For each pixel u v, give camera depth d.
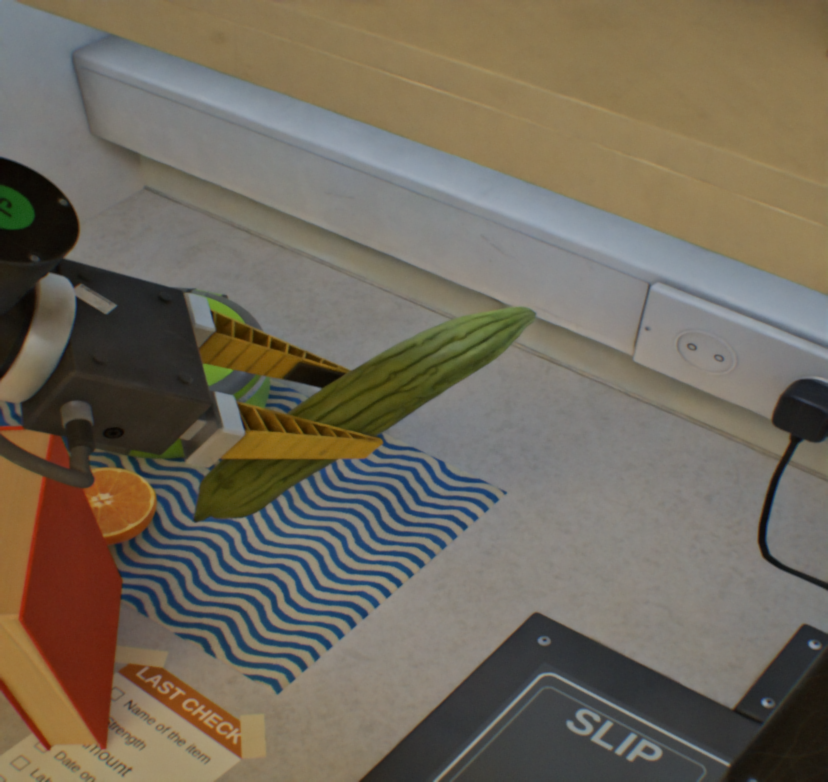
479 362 0.610
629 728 0.753
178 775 0.738
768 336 0.767
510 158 0.501
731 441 0.944
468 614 0.828
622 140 0.460
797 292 0.784
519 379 0.990
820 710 0.358
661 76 0.473
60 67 1.000
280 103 0.938
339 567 0.854
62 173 1.075
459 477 0.914
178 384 0.510
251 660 0.799
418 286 1.039
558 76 0.471
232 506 0.588
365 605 0.831
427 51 0.484
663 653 0.806
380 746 0.755
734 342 0.788
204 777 0.737
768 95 0.464
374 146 0.896
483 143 0.504
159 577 0.845
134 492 0.861
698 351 0.814
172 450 0.899
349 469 0.919
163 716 0.767
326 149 0.900
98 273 0.539
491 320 0.612
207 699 0.777
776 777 0.342
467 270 0.906
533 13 0.508
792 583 0.847
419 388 0.593
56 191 0.454
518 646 0.797
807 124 0.450
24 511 0.644
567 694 0.770
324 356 1.007
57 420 0.499
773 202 0.440
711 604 0.835
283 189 0.964
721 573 0.854
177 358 0.523
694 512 0.893
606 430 0.951
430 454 0.931
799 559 0.862
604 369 0.977
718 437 0.947
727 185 0.447
